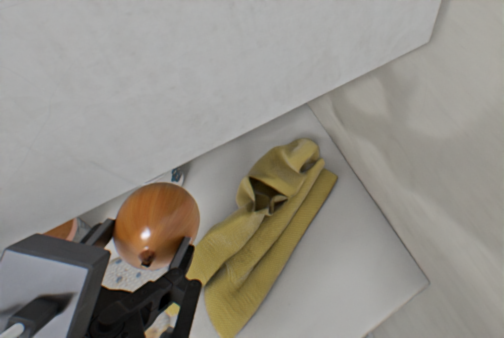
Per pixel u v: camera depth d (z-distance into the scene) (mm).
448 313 564
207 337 532
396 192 558
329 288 572
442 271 523
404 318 793
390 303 558
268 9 197
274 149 671
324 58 252
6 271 174
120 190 228
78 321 178
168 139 221
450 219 443
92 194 217
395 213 596
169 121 212
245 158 716
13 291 173
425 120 405
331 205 655
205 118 227
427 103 389
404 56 392
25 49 144
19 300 172
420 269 588
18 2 132
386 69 438
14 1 132
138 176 228
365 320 544
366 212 647
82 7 145
